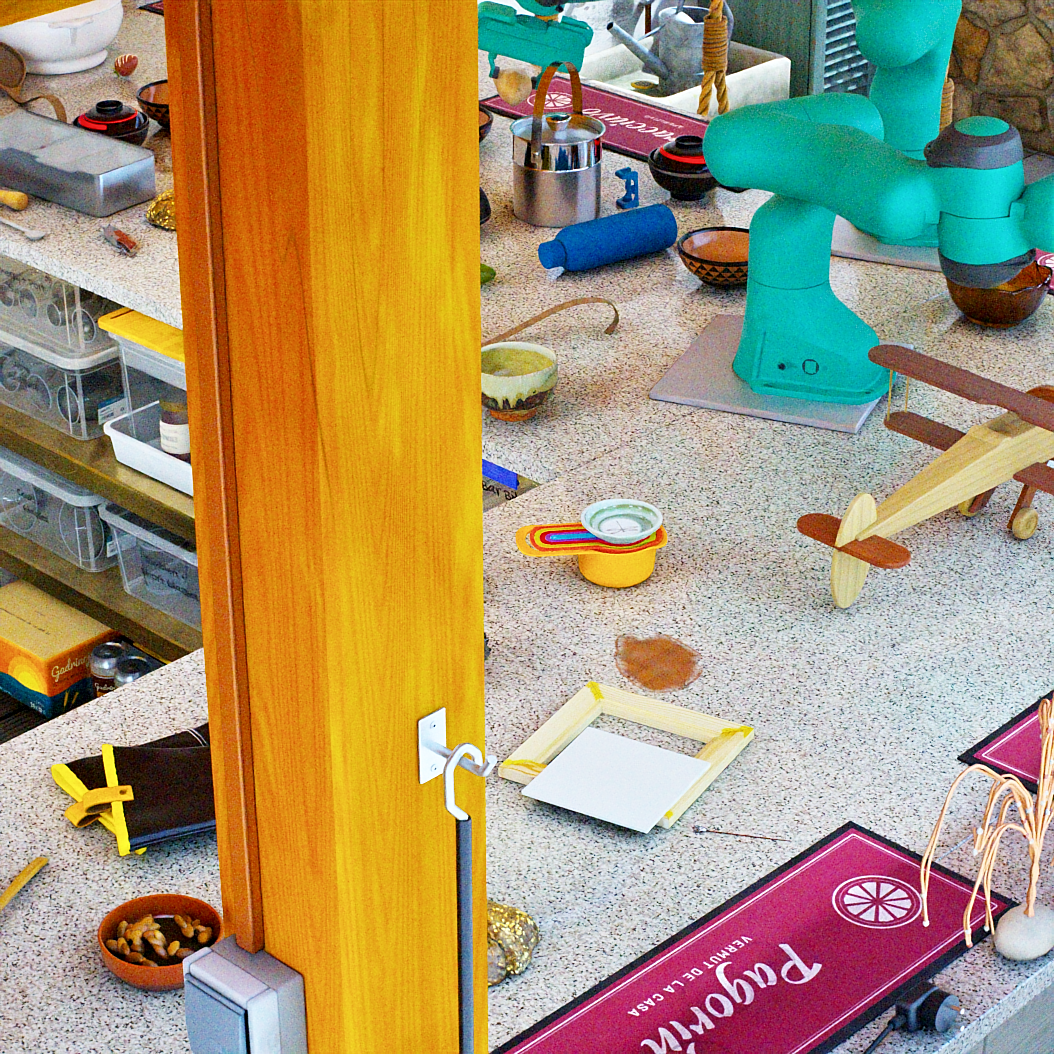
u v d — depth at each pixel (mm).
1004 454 3231
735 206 4285
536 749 2854
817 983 2511
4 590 4745
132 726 2922
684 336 3834
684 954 2552
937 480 3174
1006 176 3266
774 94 6797
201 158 1594
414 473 1694
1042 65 7088
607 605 3154
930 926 2588
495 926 2538
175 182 1642
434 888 1853
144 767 2787
